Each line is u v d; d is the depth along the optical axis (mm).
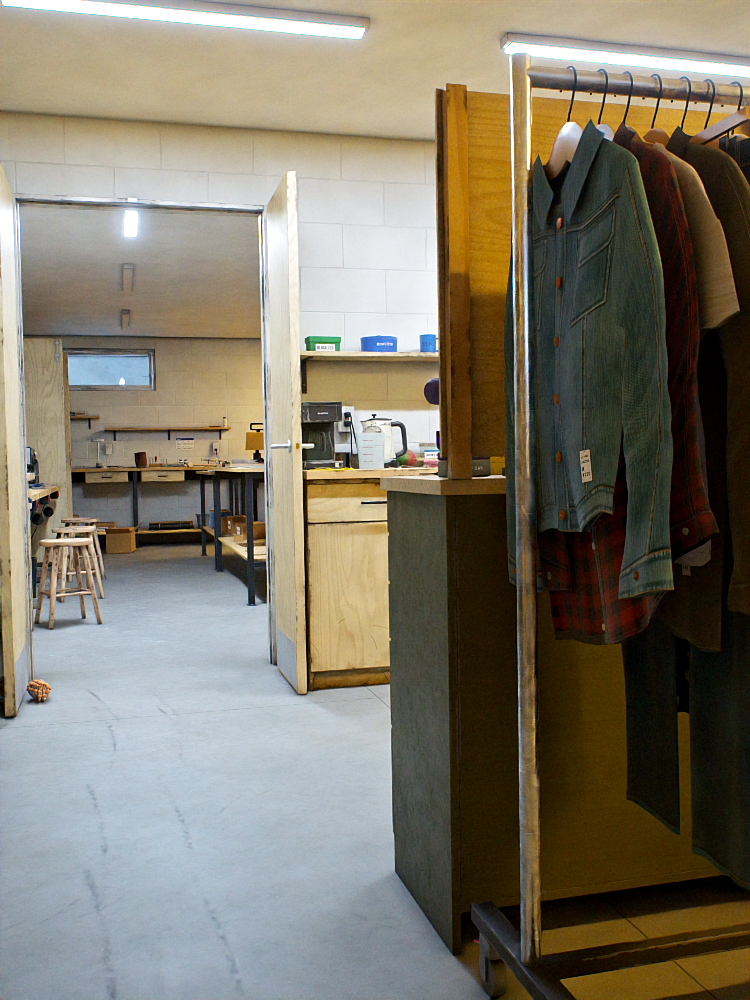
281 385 4091
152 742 3299
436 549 1873
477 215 1829
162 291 8528
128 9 3129
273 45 3529
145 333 11247
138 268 7507
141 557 9866
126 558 9789
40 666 4583
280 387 4117
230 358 11794
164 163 4311
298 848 2373
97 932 1963
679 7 3282
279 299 4080
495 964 1686
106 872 2252
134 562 9375
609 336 1380
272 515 4488
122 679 4276
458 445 1805
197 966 1823
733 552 1365
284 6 3227
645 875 1946
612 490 1375
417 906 2053
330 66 3726
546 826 1886
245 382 11851
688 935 1623
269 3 3204
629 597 1372
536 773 1522
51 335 11259
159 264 7372
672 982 1738
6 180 3845
